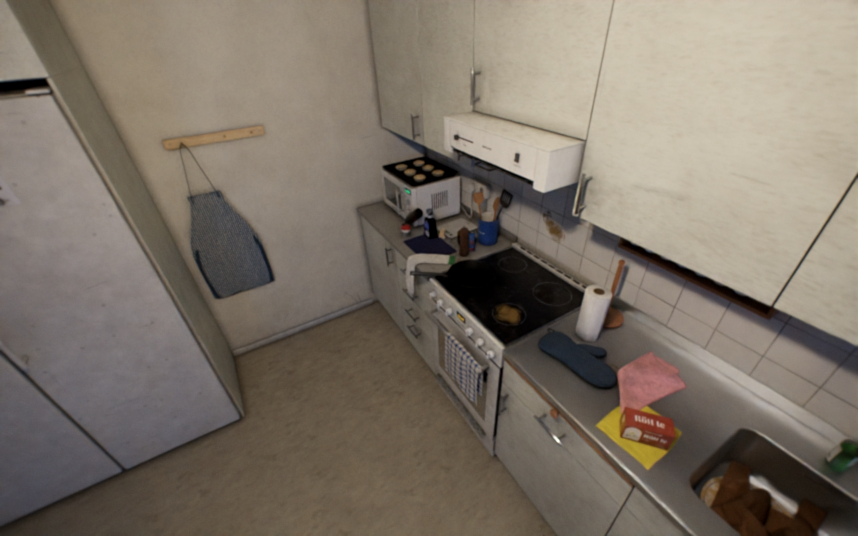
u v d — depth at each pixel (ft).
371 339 9.202
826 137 2.250
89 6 5.105
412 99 6.473
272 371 8.472
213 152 6.691
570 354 4.630
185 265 7.247
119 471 6.494
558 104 3.860
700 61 2.675
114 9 5.238
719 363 4.392
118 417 6.006
